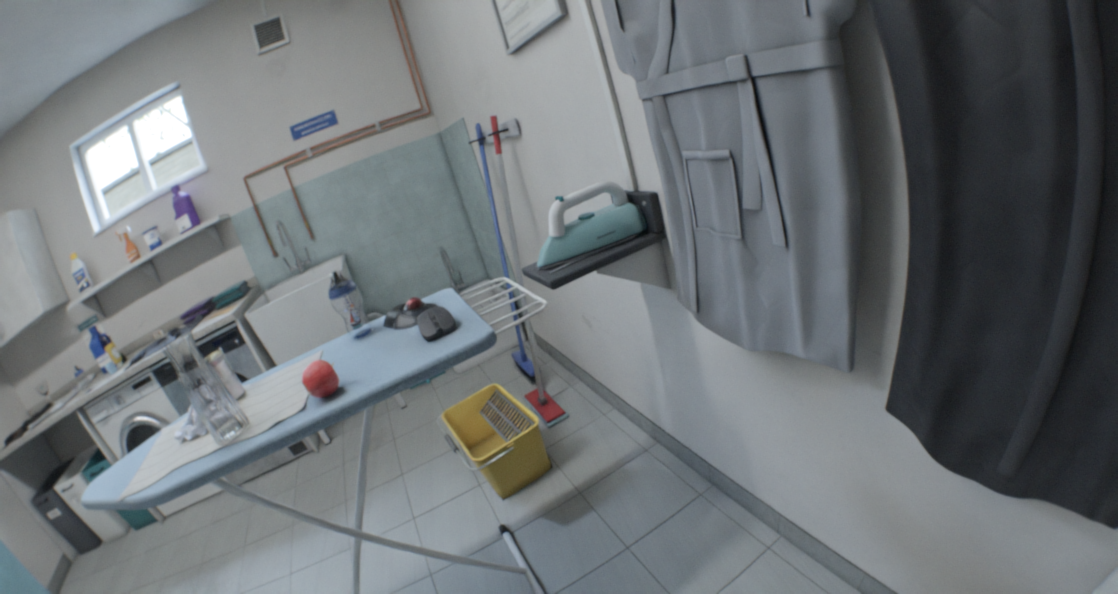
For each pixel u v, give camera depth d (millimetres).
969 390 382
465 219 2713
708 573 995
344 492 1672
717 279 774
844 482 746
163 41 1486
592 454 1575
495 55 1364
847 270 504
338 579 1218
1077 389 238
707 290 809
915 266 411
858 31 405
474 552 1265
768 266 647
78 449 1612
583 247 951
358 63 2137
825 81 414
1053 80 179
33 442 1290
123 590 1084
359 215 2384
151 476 531
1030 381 294
